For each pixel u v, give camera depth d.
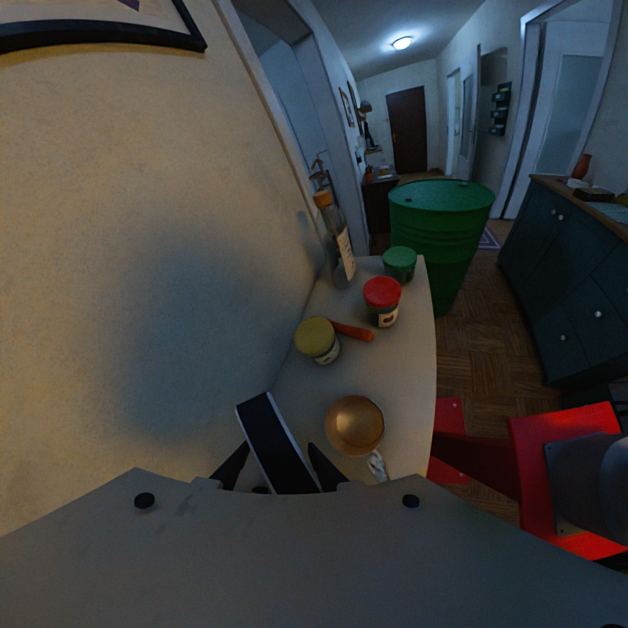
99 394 0.106
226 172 0.225
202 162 0.185
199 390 0.220
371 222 1.635
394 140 2.784
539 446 0.088
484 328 0.854
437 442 0.454
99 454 0.091
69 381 0.082
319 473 0.085
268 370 0.372
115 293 0.124
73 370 0.087
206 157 0.188
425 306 0.326
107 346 0.118
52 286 0.072
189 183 0.177
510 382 0.597
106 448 0.099
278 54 0.750
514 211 1.118
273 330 0.382
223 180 0.224
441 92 1.482
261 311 0.342
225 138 0.205
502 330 0.776
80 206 0.081
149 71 0.076
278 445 0.101
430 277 0.828
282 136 0.313
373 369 0.299
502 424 0.511
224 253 0.251
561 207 0.330
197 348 0.220
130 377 0.137
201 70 0.125
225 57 0.142
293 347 0.409
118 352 0.128
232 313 0.277
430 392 0.228
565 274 0.375
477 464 0.215
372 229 1.701
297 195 0.425
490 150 1.018
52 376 0.069
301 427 0.281
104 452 0.096
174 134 0.138
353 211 1.389
